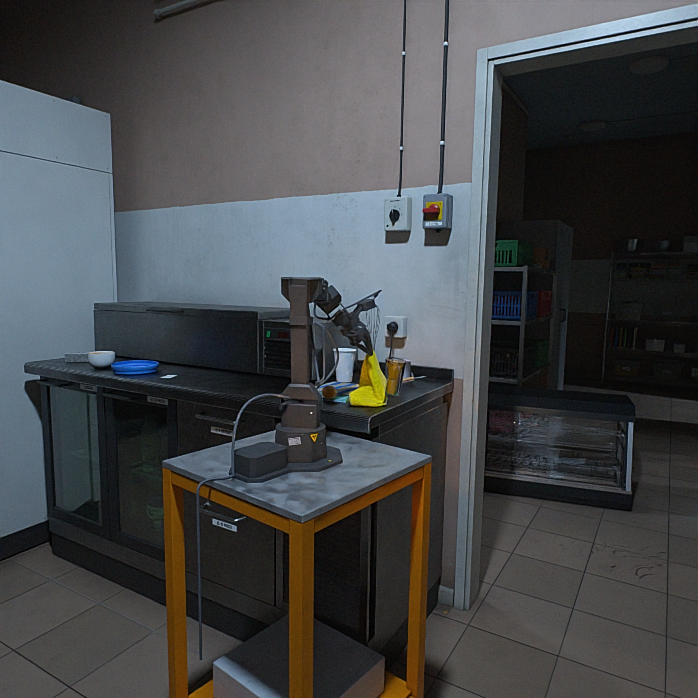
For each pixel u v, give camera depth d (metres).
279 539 1.803
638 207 7.151
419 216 2.113
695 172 6.795
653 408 5.860
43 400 2.448
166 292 2.888
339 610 1.706
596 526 2.952
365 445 1.461
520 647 1.955
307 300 1.271
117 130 2.961
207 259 2.712
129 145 2.923
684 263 6.950
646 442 4.569
